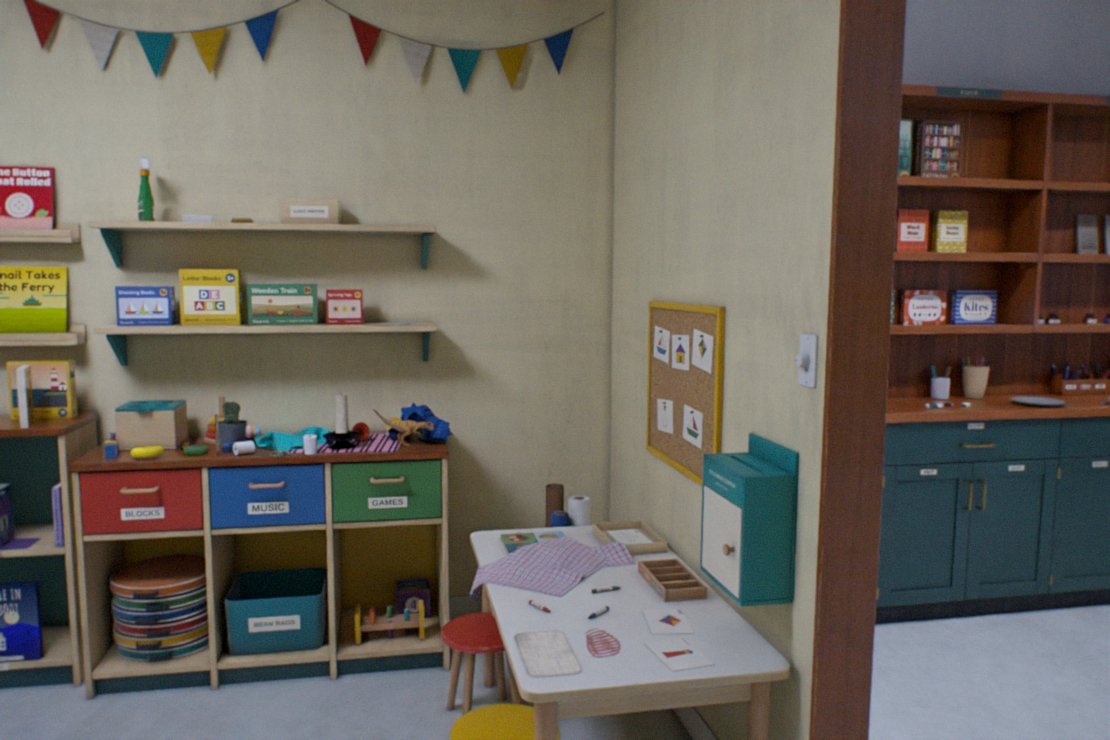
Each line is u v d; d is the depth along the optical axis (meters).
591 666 1.864
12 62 2.876
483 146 3.215
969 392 3.611
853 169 1.674
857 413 1.736
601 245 3.348
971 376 3.591
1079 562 3.490
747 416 2.126
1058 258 3.504
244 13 3.001
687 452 2.521
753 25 2.051
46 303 2.949
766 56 1.985
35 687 2.824
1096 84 3.697
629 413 3.159
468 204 3.229
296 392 3.184
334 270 3.160
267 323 3.004
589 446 3.432
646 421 2.954
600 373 3.406
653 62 2.810
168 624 2.820
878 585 3.308
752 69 2.061
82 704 2.715
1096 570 3.512
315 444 2.810
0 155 2.901
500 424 3.350
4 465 2.994
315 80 3.072
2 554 2.739
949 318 3.655
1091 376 3.757
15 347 2.979
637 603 2.227
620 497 3.301
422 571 3.332
